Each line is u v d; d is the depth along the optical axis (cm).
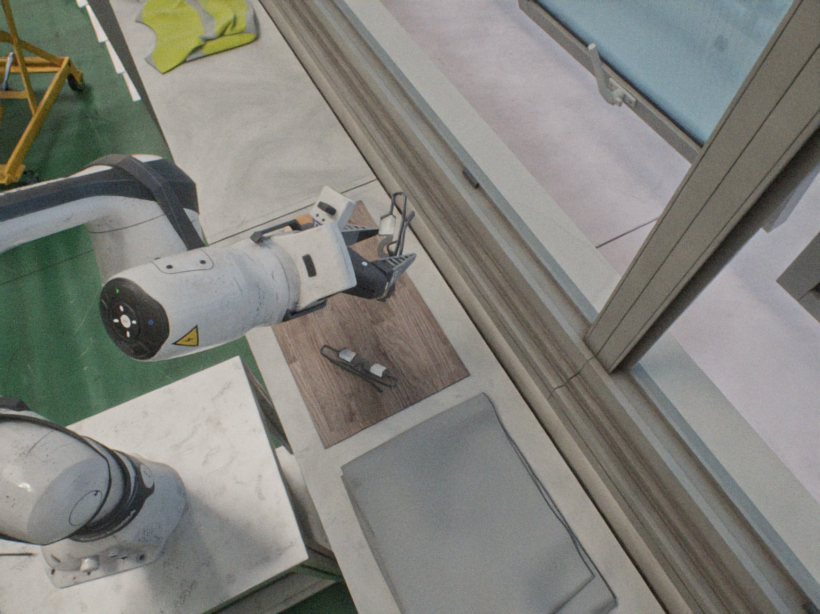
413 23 191.5
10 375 171.6
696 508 64.0
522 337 82.6
